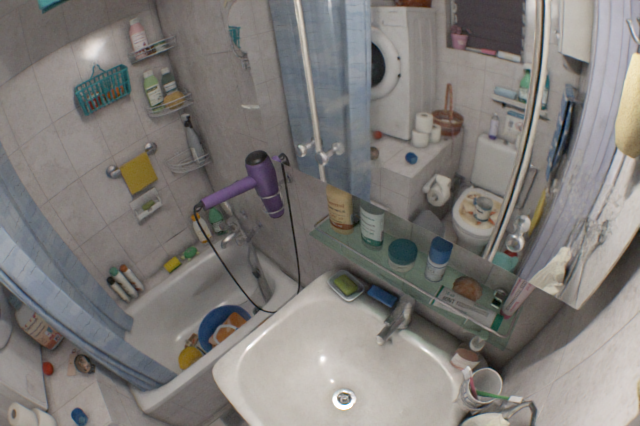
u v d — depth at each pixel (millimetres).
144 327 1355
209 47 789
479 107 228
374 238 609
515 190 246
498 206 269
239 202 1360
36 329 718
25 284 452
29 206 718
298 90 402
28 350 671
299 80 387
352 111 353
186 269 1497
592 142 154
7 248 400
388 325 627
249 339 772
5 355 494
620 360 121
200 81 969
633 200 136
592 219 182
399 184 366
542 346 380
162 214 1414
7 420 383
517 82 185
